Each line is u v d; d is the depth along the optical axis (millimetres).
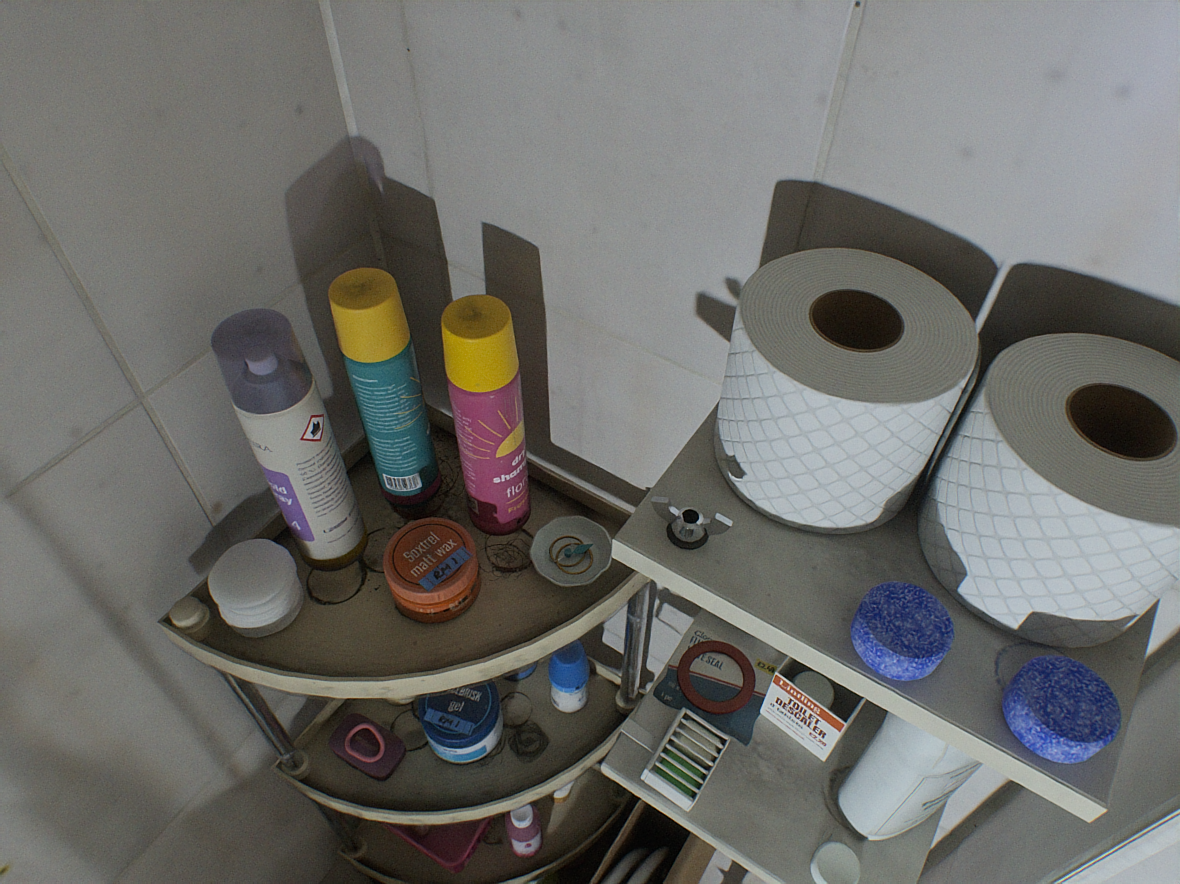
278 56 531
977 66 353
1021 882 565
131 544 601
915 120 382
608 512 701
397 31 524
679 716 670
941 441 414
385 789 854
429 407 759
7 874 636
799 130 417
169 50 470
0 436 483
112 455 554
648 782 657
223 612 624
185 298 549
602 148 493
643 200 501
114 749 678
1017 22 335
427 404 761
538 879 1195
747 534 432
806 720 656
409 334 596
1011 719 364
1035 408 358
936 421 378
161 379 561
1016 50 342
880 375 370
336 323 568
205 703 753
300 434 552
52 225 456
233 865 920
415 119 566
